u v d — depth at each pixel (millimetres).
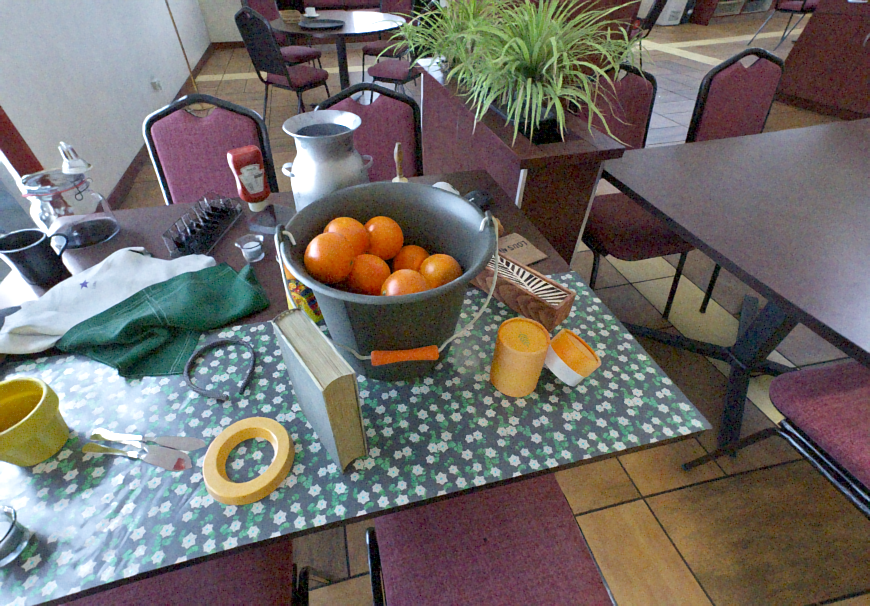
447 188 1160
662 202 1152
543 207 1288
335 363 480
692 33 6820
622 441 610
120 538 521
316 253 583
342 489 561
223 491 542
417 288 562
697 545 1173
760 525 1214
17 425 535
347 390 487
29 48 2140
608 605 696
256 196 1103
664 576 1117
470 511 794
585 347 693
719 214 1098
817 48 3727
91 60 2704
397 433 624
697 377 1608
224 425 637
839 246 979
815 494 1282
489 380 697
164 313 756
